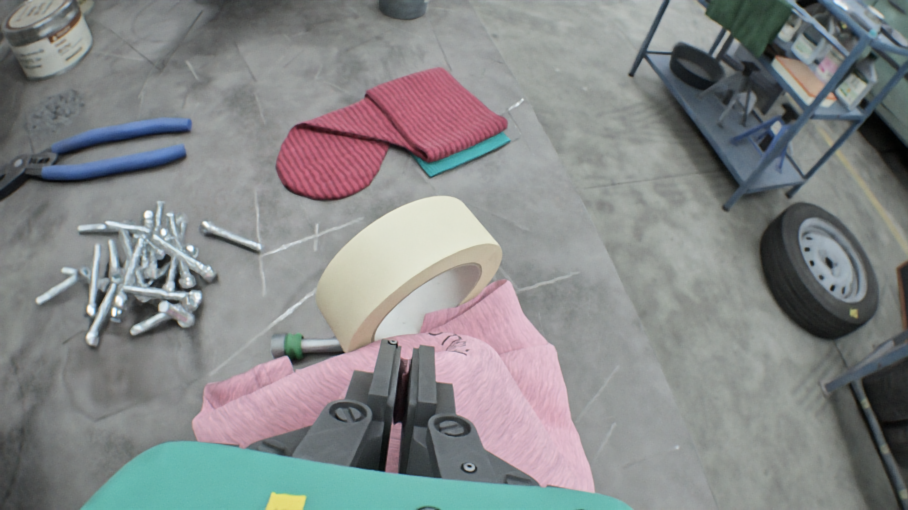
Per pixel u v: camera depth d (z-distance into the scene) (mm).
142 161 349
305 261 335
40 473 208
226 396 243
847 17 1025
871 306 1312
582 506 71
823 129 2280
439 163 403
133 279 282
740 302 1447
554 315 340
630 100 2006
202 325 293
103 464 224
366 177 382
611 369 320
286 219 353
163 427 248
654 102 2035
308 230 350
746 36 1361
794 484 1085
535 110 1843
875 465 1128
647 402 309
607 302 353
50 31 375
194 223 337
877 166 2207
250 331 297
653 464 282
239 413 224
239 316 302
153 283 296
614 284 363
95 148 364
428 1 580
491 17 2244
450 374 163
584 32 2312
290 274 327
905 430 949
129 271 271
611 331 338
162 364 271
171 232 290
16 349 248
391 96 425
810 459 1134
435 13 562
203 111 408
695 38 2565
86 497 209
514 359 291
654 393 313
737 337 1364
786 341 1380
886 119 2083
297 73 457
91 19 487
